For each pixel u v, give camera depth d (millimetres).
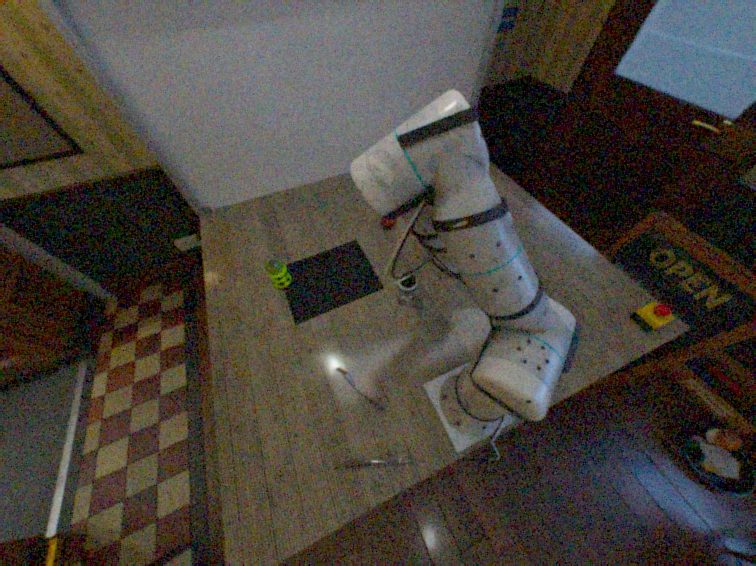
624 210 1864
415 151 358
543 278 1037
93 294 1996
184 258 2090
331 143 1293
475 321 941
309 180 1394
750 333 1023
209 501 1371
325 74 1071
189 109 984
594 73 1744
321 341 912
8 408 1646
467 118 332
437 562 1231
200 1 807
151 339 1875
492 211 369
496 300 432
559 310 486
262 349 901
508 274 405
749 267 1442
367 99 1207
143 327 1928
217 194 1257
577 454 1449
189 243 1973
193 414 1600
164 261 2039
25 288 1584
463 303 983
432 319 949
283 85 1043
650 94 1542
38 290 1652
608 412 1559
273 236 1195
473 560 1233
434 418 773
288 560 1246
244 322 959
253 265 1104
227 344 913
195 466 1455
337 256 1116
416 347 893
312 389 825
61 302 1756
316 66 1040
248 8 856
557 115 2038
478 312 961
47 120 1238
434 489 1377
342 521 653
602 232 2033
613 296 986
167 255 2011
